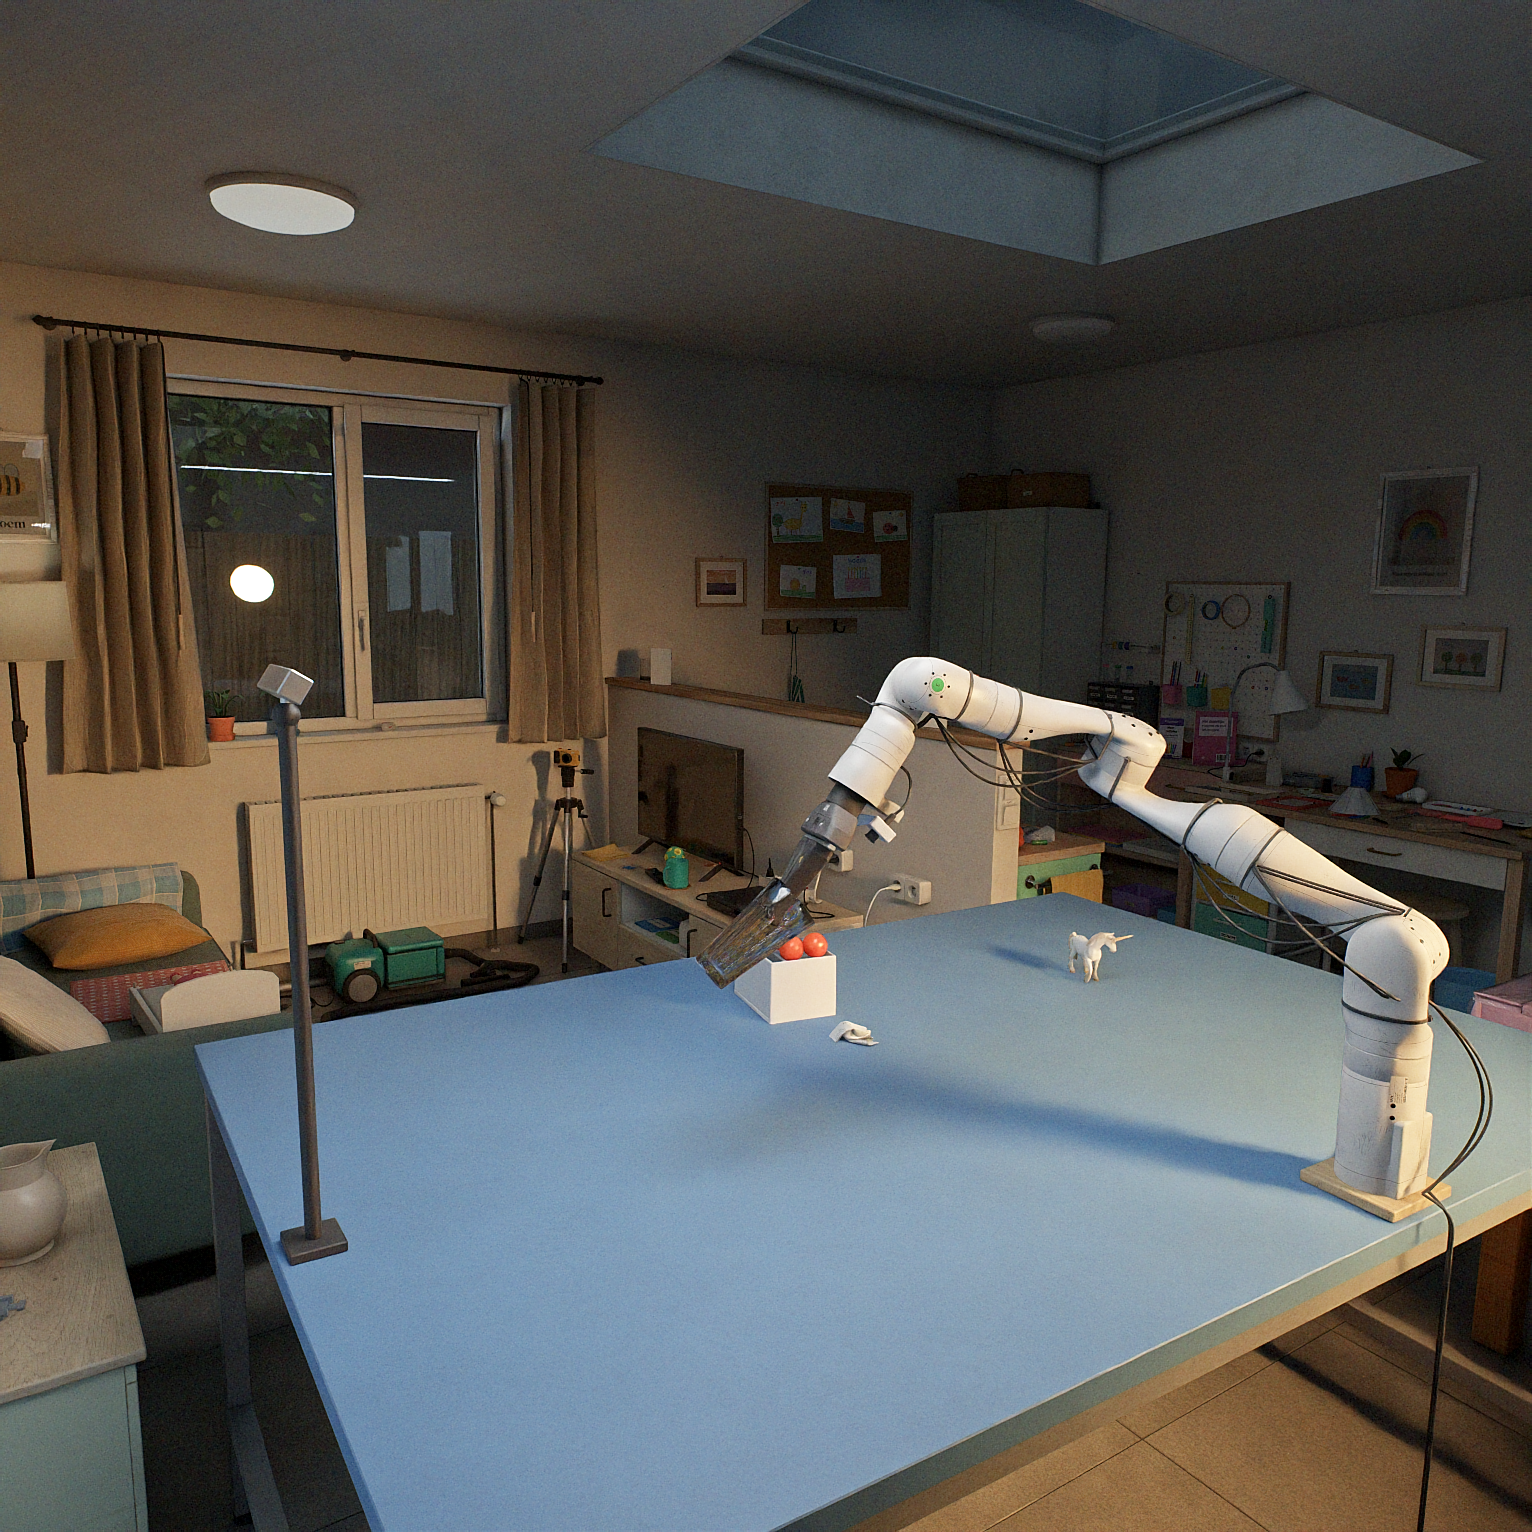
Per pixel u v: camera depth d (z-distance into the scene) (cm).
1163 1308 122.8
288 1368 238.9
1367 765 476.3
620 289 418.2
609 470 515.4
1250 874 151.0
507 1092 172.8
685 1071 180.8
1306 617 492.9
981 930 255.4
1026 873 347.3
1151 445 549.5
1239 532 515.5
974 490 598.9
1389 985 139.5
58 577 408.7
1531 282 397.0
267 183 300.9
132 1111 242.2
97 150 285.7
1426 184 301.1
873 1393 109.5
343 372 450.5
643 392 519.3
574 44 226.6
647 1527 93.8
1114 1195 145.3
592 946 459.2
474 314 460.1
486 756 502.0
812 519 575.9
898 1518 102.3
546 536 493.9
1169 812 159.2
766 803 429.7
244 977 274.9
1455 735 447.2
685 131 297.2
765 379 552.2
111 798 426.7
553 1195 144.1
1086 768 165.8
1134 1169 151.8
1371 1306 225.8
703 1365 113.2
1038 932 254.3
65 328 400.3
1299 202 323.4
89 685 409.8
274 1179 147.3
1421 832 393.3
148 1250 247.8
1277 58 229.8
